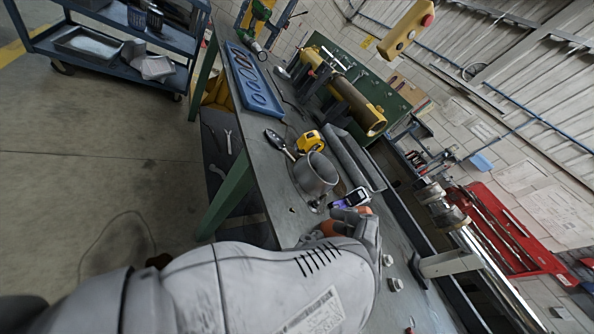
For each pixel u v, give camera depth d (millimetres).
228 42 607
